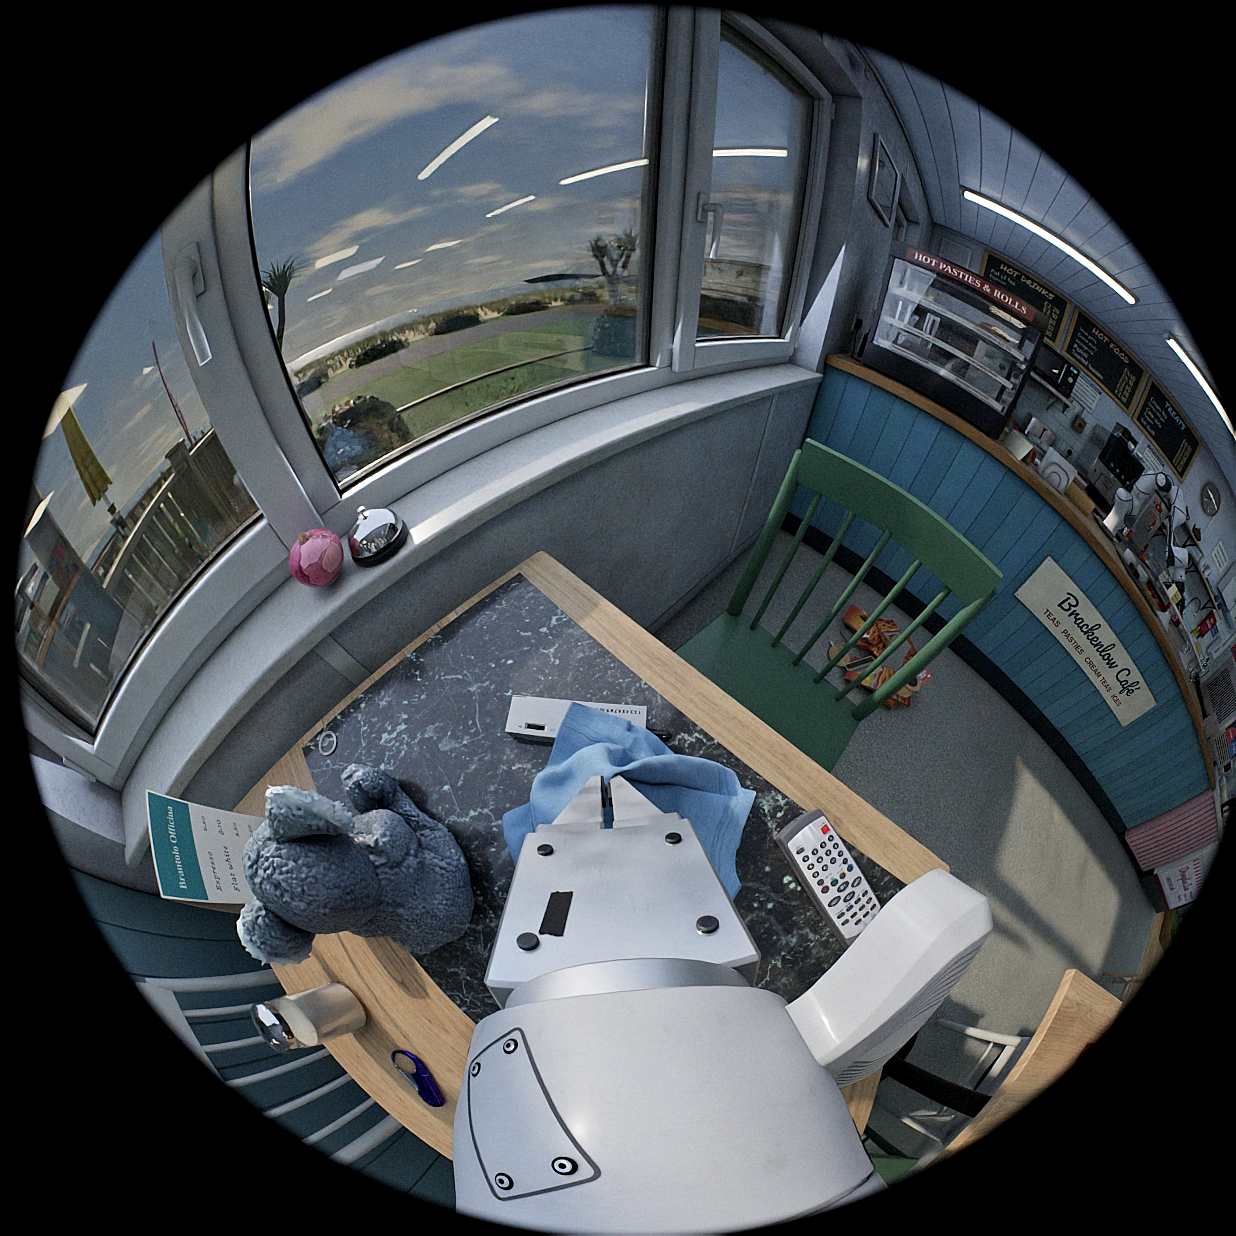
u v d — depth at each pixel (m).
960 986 0.414
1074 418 0.972
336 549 0.307
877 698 0.581
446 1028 0.144
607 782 0.201
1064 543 0.633
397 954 0.186
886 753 1.026
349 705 0.338
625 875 0.095
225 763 0.245
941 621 1.266
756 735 0.347
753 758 0.333
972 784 0.912
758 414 0.877
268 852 0.098
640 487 0.701
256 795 0.243
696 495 0.906
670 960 0.051
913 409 0.877
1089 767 0.706
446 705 0.351
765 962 0.209
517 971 0.053
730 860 0.269
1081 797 0.716
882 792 0.944
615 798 0.173
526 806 0.290
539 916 0.074
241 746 0.269
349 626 0.371
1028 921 0.465
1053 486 0.633
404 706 0.346
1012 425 1.287
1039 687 0.933
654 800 0.251
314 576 0.287
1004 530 0.838
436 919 0.182
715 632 0.763
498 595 0.442
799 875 0.251
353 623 0.375
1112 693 0.555
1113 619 0.511
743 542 1.499
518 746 0.332
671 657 0.399
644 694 0.371
